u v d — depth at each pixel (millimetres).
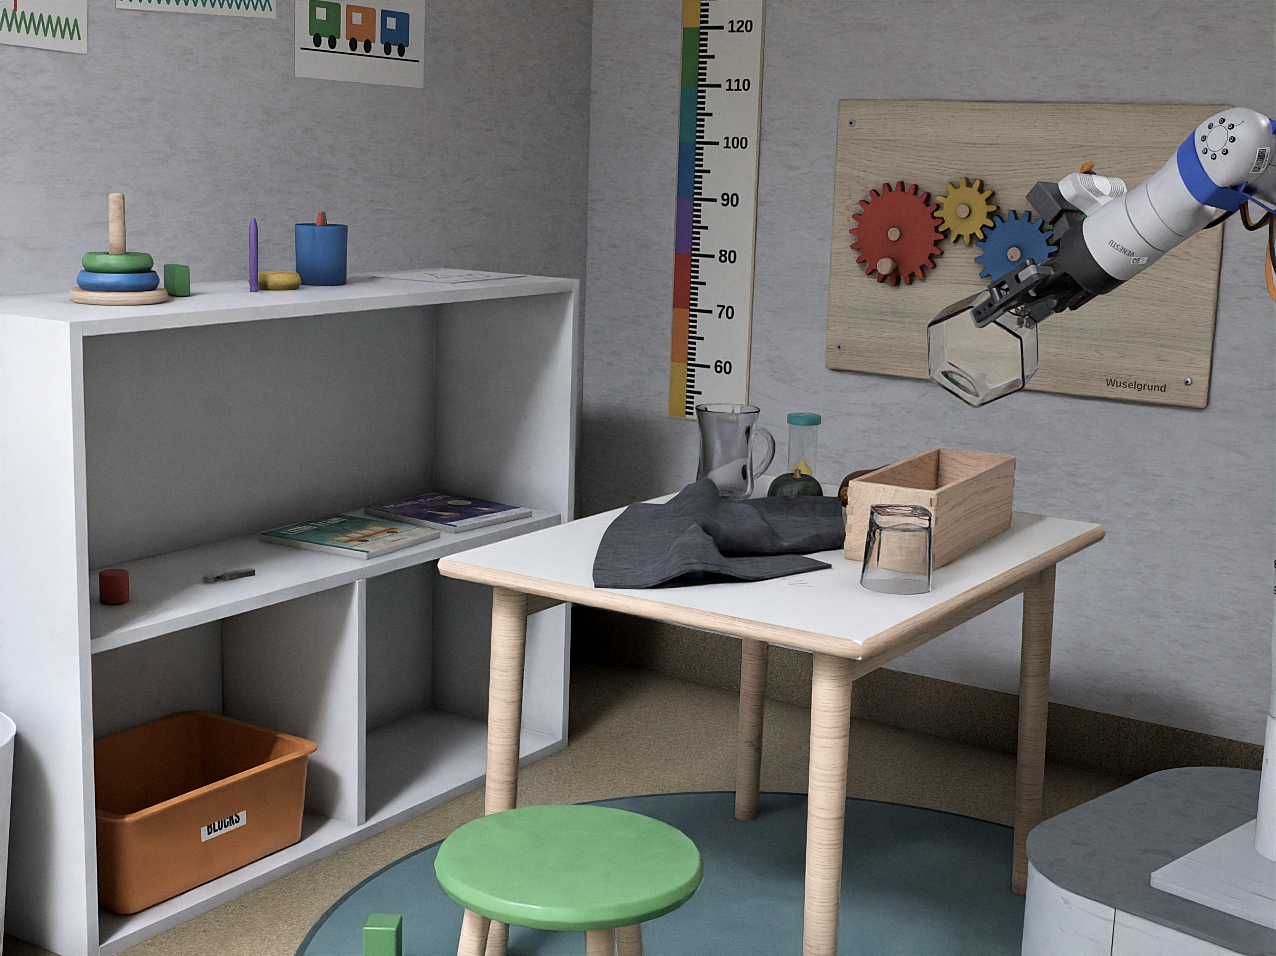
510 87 3085
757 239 3139
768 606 1875
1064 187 1735
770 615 1840
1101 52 2758
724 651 3296
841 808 1856
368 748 2870
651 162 3238
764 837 2586
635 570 1990
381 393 2878
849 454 3099
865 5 2964
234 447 2618
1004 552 2163
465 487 2981
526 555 2068
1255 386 2701
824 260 3072
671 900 1680
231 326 2582
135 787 2509
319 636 2532
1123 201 1706
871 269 2988
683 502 2253
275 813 2425
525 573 1983
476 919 1778
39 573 2083
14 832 2181
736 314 3177
